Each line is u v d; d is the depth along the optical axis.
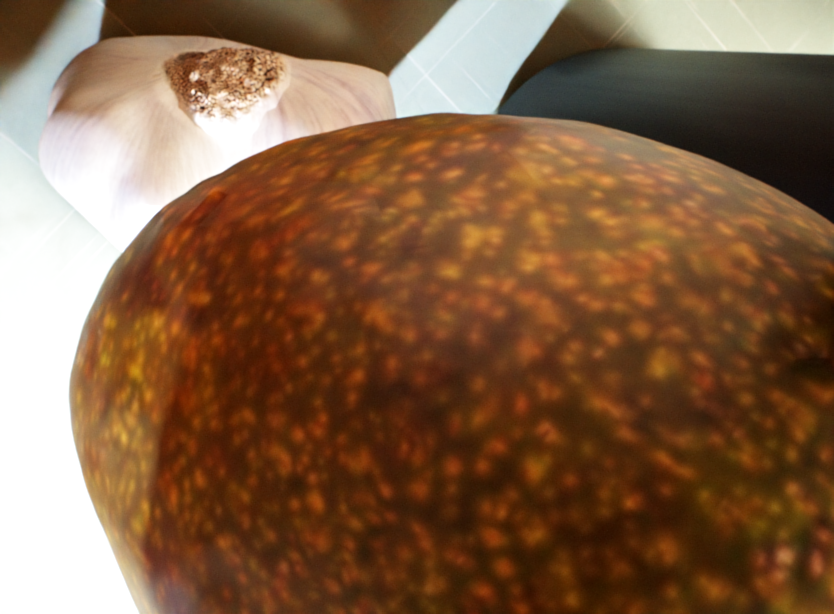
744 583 0.088
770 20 0.335
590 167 0.106
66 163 0.249
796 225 0.106
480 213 0.103
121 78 0.259
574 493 0.090
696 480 0.089
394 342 0.097
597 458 0.090
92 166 0.248
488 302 0.096
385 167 0.110
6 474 0.307
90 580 0.320
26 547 0.313
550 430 0.091
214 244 0.115
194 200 0.124
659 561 0.088
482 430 0.092
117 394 0.119
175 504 0.109
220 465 0.105
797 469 0.090
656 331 0.094
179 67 0.260
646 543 0.088
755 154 0.211
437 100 0.314
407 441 0.094
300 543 0.099
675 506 0.089
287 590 0.099
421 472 0.094
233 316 0.108
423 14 0.307
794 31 0.338
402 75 0.309
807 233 0.105
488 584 0.091
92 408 0.124
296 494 0.099
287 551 0.099
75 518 0.315
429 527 0.093
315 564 0.098
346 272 0.102
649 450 0.090
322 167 0.115
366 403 0.097
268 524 0.101
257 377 0.104
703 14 0.329
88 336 0.131
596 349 0.093
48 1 0.281
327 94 0.259
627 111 0.257
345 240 0.105
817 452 0.091
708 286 0.096
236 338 0.107
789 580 0.088
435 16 0.308
